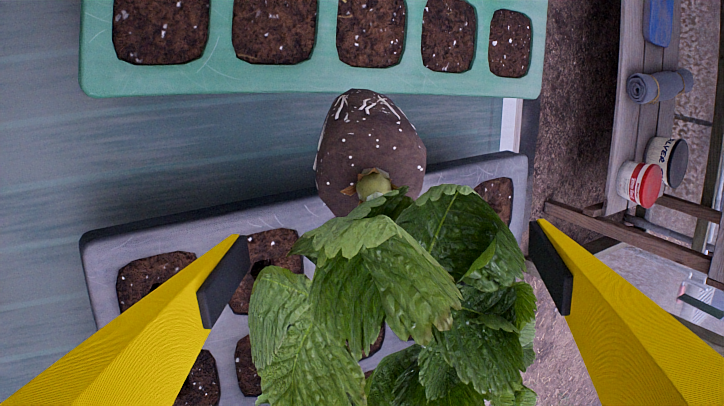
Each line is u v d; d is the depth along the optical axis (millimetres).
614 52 1960
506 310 147
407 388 159
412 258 121
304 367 144
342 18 299
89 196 302
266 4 273
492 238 135
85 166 296
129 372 74
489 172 393
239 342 317
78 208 299
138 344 78
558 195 1950
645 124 1764
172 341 91
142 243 265
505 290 148
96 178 302
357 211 119
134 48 242
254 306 135
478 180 388
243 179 356
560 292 98
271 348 139
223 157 345
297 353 146
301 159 377
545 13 387
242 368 323
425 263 117
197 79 260
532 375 2213
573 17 1760
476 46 358
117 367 71
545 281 110
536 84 399
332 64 300
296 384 143
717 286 1320
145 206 323
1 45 249
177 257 283
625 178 1686
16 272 284
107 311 263
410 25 322
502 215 419
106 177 305
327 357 141
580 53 1828
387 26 317
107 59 232
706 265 1368
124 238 260
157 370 83
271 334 139
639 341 63
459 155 459
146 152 315
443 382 155
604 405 75
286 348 144
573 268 95
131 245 262
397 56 327
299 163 377
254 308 135
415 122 423
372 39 315
